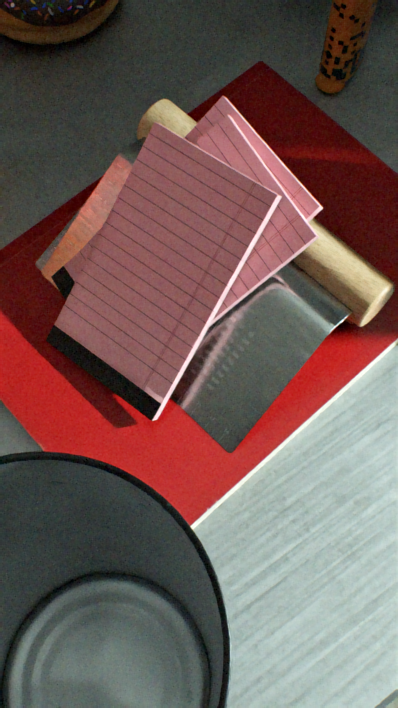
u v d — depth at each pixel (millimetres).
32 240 466
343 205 475
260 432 420
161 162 401
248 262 394
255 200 382
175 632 390
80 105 519
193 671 383
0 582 323
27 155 504
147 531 274
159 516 233
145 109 518
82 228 444
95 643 388
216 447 417
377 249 463
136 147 436
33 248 464
